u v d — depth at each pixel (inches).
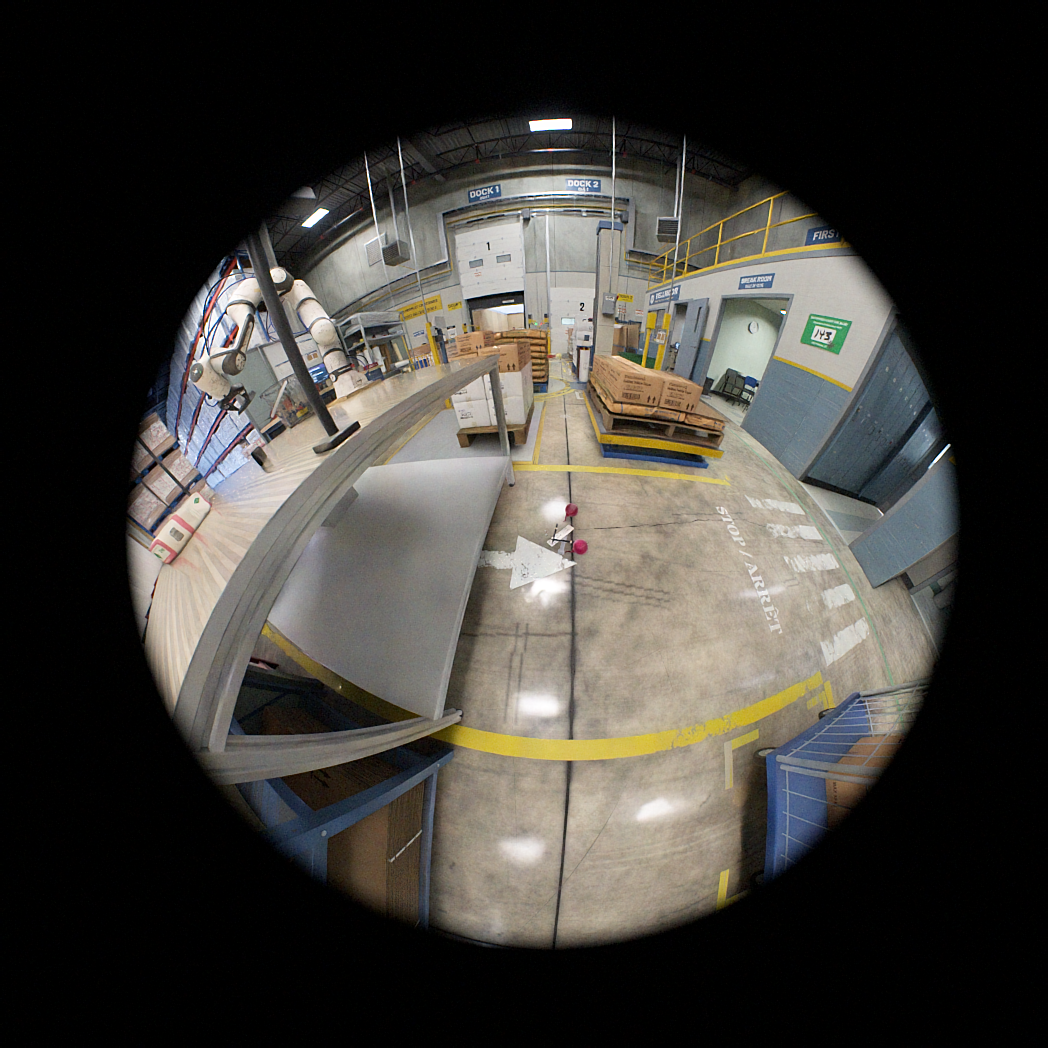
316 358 53.37
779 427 61.88
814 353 29.61
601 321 82.42
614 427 53.04
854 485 43.56
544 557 38.14
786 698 15.87
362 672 17.10
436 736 19.13
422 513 34.00
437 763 14.02
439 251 140.69
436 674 18.21
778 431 63.07
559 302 219.52
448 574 26.30
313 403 5.91
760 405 70.81
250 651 2.79
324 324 14.36
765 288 34.68
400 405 11.16
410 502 36.15
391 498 37.45
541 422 76.89
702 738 16.66
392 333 88.93
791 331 35.21
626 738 18.91
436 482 39.63
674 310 122.44
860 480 39.76
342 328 60.07
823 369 28.79
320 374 56.53
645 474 53.75
